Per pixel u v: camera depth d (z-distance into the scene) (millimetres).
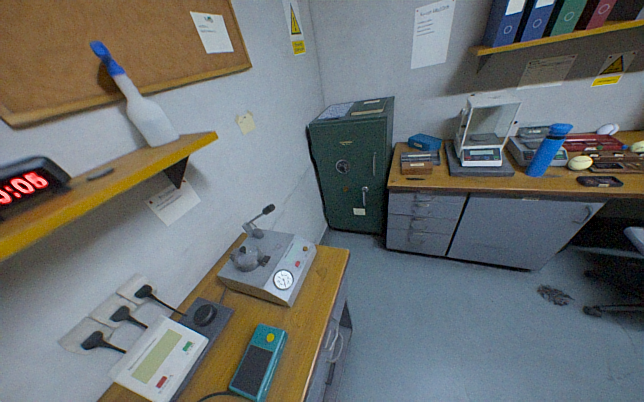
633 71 1045
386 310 1394
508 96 1042
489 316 1247
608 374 968
